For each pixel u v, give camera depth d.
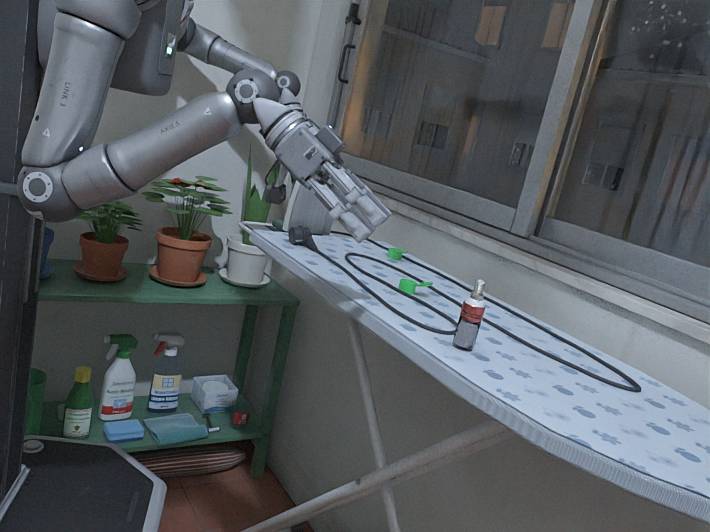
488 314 1.047
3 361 1.122
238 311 2.078
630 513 0.970
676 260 1.016
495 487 1.206
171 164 0.850
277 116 0.814
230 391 1.968
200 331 2.029
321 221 1.445
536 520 1.120
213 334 2.057
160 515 1.331
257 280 1.836
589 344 1.047
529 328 1.019
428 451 0.978
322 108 1.869
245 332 2.054
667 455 0.655
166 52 1.029
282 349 1.845
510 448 1.179
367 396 1.200
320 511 1.394
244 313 2.093
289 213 1.419
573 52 1.157
